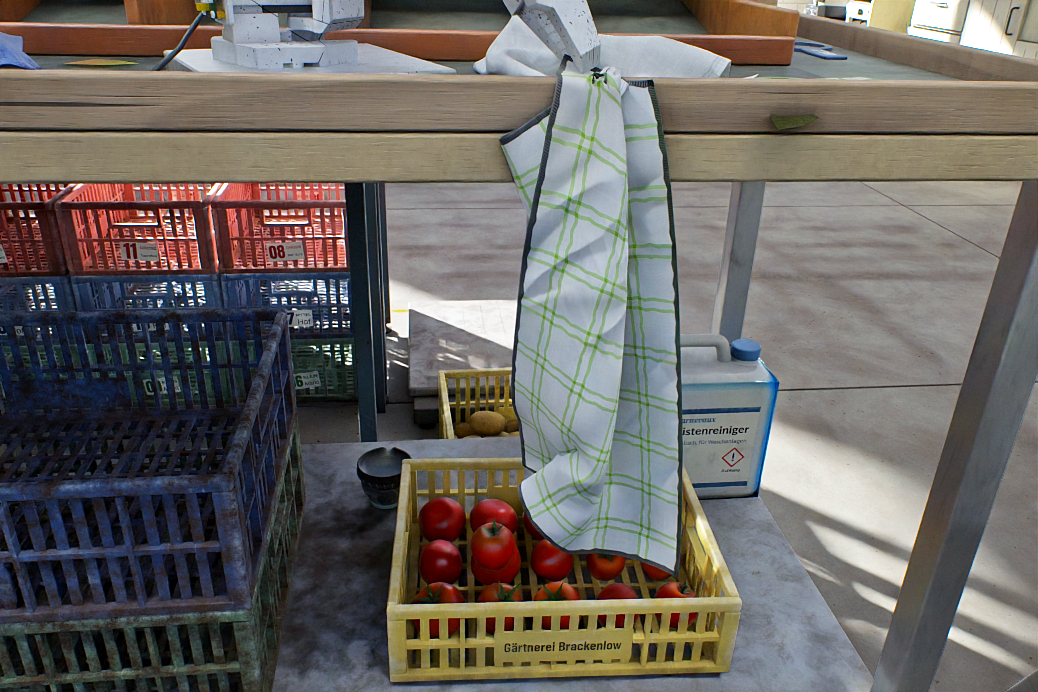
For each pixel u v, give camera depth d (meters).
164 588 0.828
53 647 0.992
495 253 2.938
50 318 1.085
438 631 0.974
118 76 0.519
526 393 0.663
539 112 0.557
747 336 2.372
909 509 1.661
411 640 0.949
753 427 1.257
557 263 0.591
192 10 0.964
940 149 0.602
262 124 0.541
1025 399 0.736
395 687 0.971
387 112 0.546
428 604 0.926
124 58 0.770
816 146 0.590
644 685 0.983
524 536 1.222
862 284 2.765
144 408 1.158
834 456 1.826
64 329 1.094
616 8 1.128
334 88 0.536
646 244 0.601
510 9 0.592
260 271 1.806
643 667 0.979
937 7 4.681
